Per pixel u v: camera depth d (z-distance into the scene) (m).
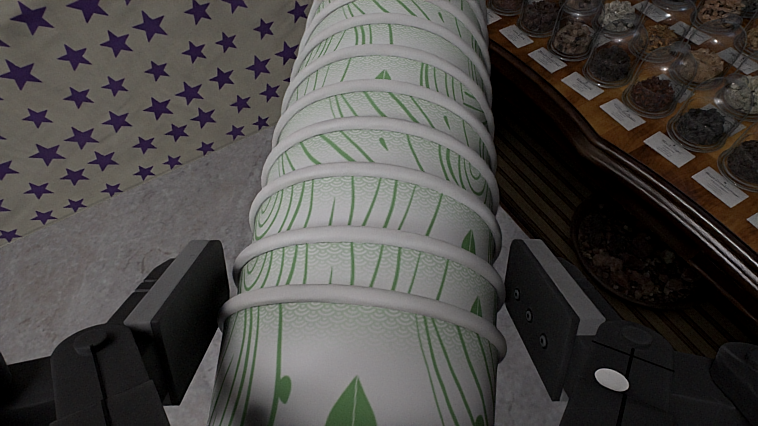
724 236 0.663
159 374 0.084
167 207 0.743
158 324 0.081
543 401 0.532
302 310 0.089
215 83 0.703
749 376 0.068
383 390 0.081
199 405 0.561
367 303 0.086
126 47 0.595
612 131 0.787
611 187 0.894
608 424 0.053
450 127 0.122
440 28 0.137
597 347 0.074
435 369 0.086
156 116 0.693
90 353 0.071
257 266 0.104
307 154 0.115
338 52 0.130
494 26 0.982
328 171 0.105
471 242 0.108
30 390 0.070
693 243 0.782
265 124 0.818
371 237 0.093
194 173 0.780
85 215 0.748
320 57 0.134
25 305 0.661
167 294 0.089
